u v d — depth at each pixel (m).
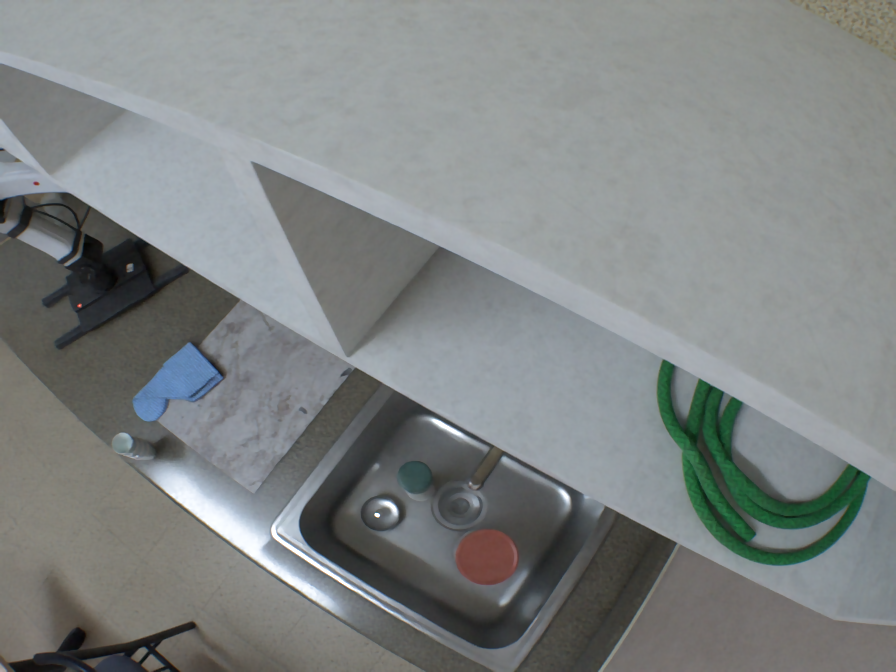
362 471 1.055
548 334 0.426
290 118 0.181
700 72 0.197
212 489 0.891
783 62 0.207
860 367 0.138
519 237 0.157
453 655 0.772
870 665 0.254
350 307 0.369
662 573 0.753
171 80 0.197
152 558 1.654
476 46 0.201
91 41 0.221
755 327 0.144
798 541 0.348
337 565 0.833
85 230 1.151
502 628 0.878
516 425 0.394
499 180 0.166
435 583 0.977
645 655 0.611
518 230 0.158
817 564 0.339
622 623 0.723
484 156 0.171
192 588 1.614
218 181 0.502
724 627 0.492
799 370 0.138
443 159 0.171
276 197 0.224
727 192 0.166
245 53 0.203
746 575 0.346
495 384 0.409
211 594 1.608
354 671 1.508
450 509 1.067
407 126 0.178
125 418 0.946
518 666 0.756
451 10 0.215
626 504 0.367
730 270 0.152
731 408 0.386
